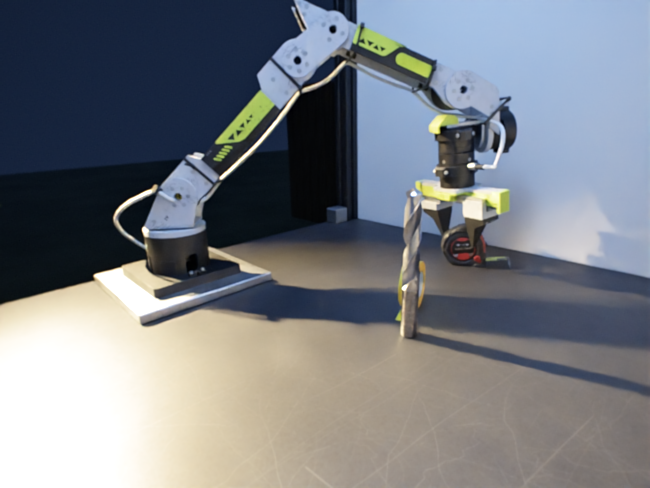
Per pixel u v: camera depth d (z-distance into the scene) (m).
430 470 0.298
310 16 0.547
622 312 0.525
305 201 5.500
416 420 0.348
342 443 0.326
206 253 0.650
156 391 0.396
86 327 0.526
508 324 0.503
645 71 0.579
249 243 0.871
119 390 0.399
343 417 0.354
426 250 0.792
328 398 0.379
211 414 0.362
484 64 0.740
